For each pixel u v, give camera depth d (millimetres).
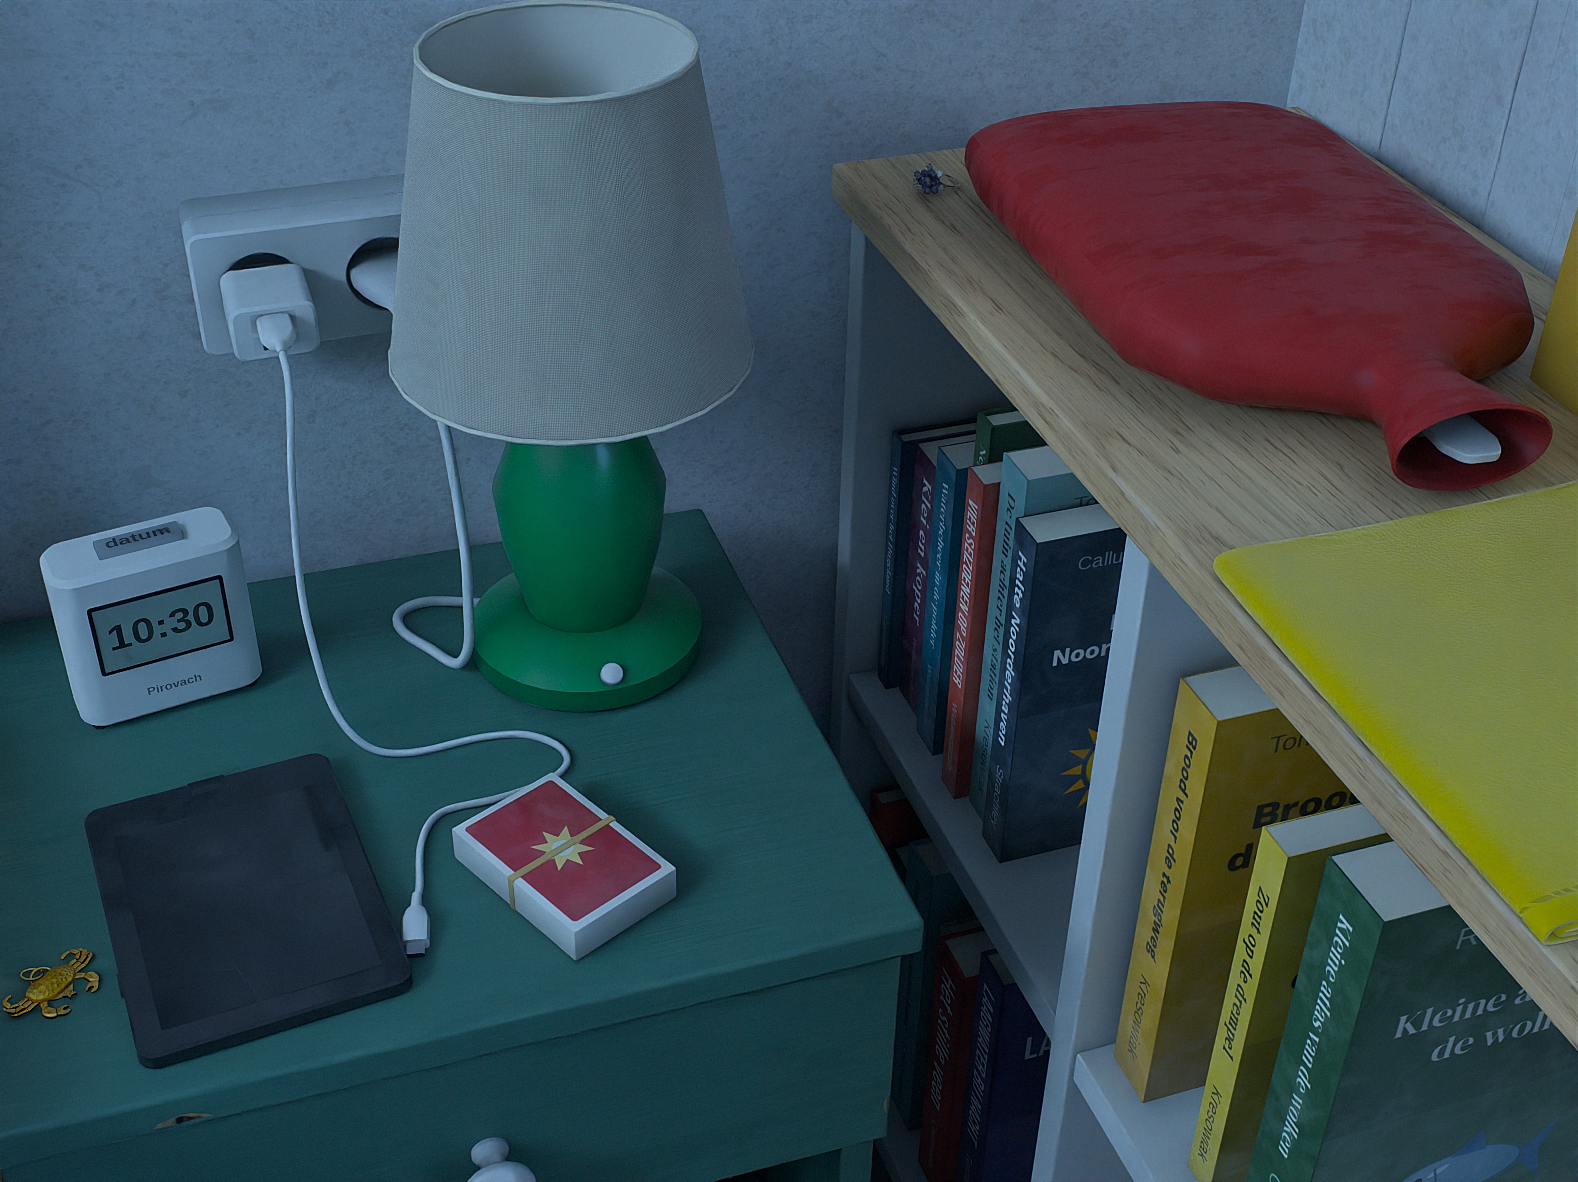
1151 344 801
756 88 1011
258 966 805
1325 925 737
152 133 920
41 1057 775
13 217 921
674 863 873
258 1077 770
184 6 892
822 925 843
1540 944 567
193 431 1015
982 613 1031
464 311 819
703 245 833
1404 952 713
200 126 926
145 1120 763
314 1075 779
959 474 1023
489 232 798
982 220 969
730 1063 867
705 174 828
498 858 847
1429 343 784
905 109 1047
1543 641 671
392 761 927
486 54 871
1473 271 831
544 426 831
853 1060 894
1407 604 687
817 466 1164
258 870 851
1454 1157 813
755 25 991
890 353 1074
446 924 839
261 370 1008
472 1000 804
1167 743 847
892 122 1049
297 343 909
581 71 891
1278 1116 801
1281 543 716
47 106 897
